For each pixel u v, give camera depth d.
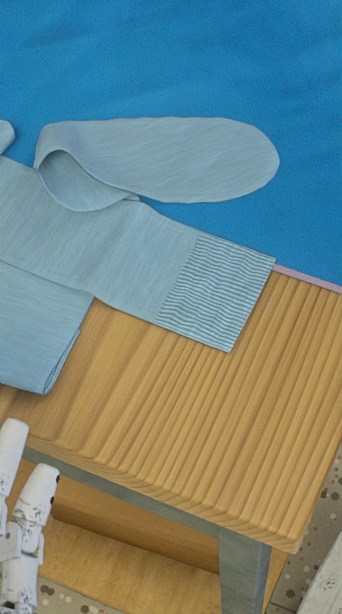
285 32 0.652
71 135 0.593
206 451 0.516
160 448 0.518
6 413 0.532
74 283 0.562
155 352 0.545
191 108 0.624
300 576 1.369
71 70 0.645
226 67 0.640
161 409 0.529
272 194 0.590
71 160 0.595
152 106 0.627
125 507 1.015
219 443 0.518
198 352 0.544
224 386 0.533
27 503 0.393
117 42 0.655
